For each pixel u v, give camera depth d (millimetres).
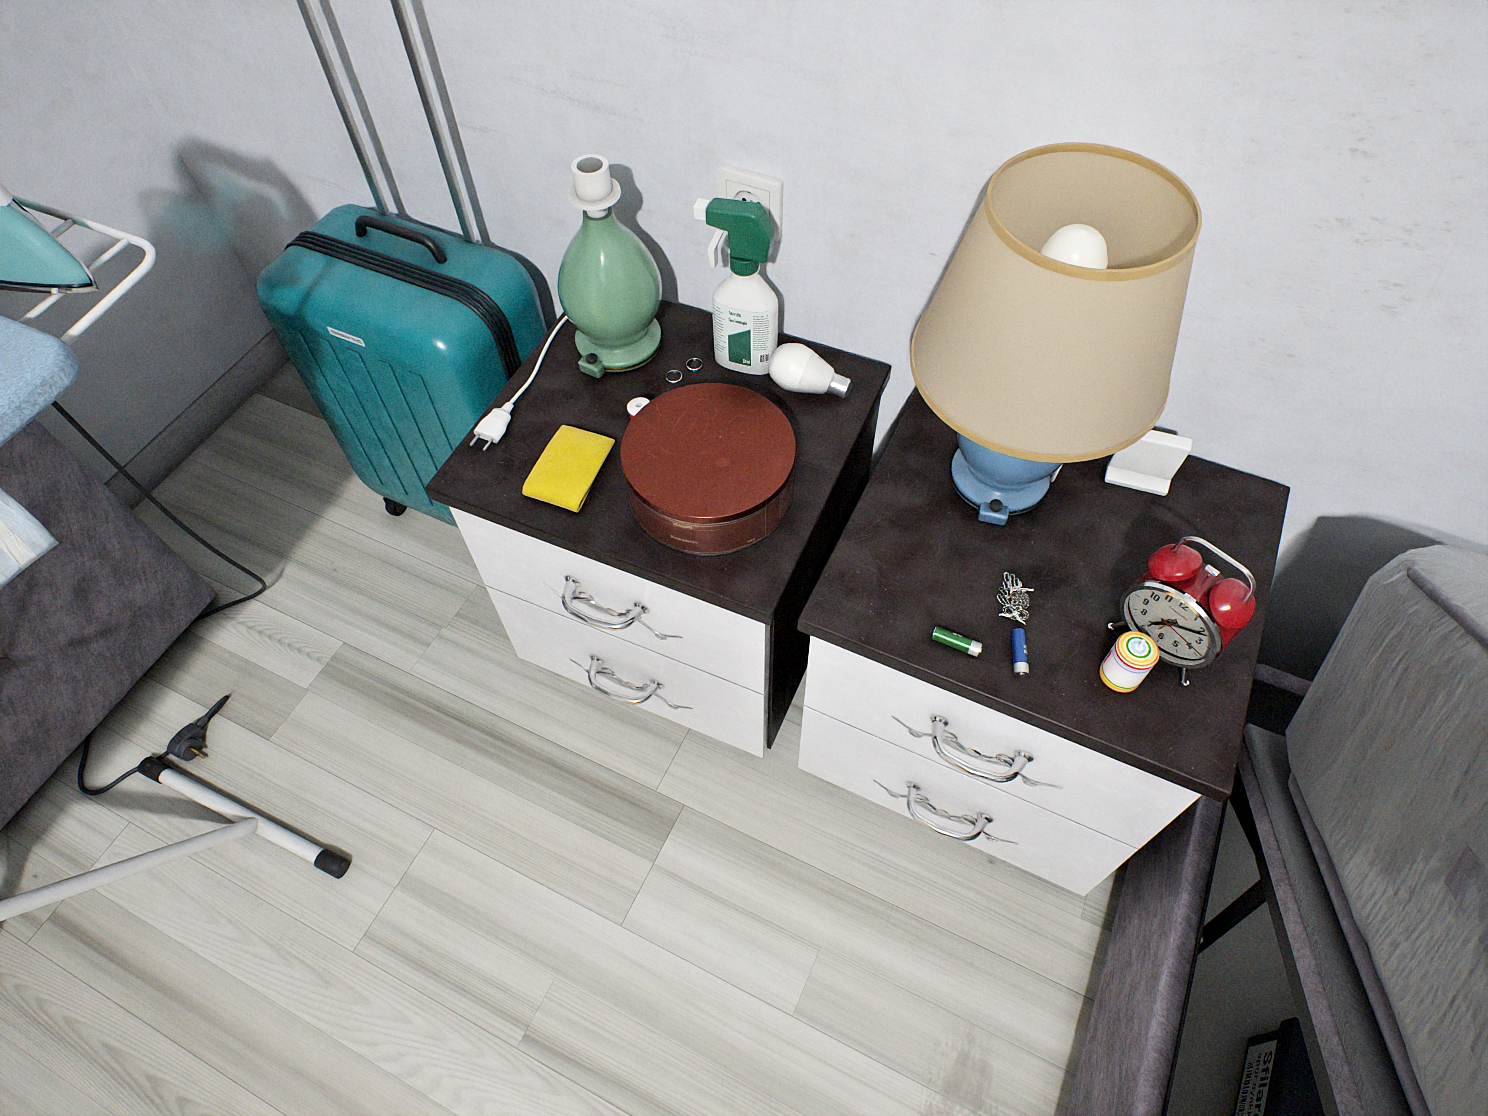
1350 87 756
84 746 1461
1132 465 1051
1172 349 823
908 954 1272
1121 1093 954
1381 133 771
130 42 1410
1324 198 829
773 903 1313
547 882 1336
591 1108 1178
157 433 1735
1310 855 784
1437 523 1033
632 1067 1202
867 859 1345
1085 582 993
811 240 1121
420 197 1385
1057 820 1091
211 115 1459
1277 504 1045
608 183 1009
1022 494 1031
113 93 1448
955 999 1239
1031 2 813
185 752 1428
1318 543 1130
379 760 1445
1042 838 1149
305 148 1417
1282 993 1177
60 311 1493
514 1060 1209
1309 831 793
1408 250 831
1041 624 965
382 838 1376
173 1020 1244
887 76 922
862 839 1361
